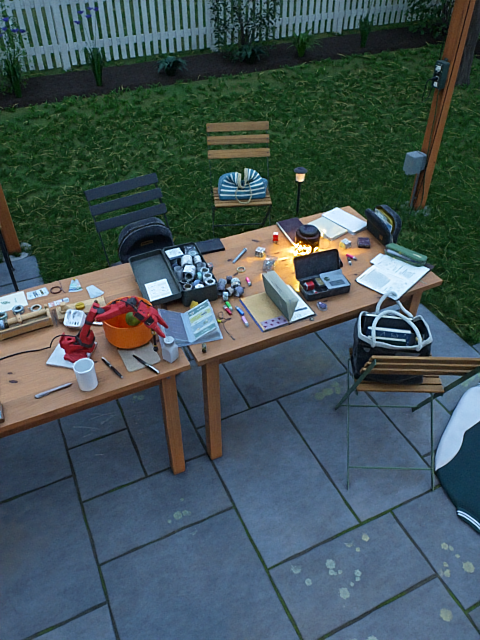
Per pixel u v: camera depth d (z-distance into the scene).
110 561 2.243
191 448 2.658
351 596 2.128
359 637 2.019
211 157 3.683
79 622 2.063
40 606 2.107
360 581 2.172
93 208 2.954
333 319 2.279
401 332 2.251
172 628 2.045
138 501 2.443
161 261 2.476
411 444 2.674
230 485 2.501
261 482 2.513
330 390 2.937
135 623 2.059
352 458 2.609
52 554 2.262
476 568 2.208
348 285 2.393
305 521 2.366
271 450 2.646
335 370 3.049
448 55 3.638
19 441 2.694
